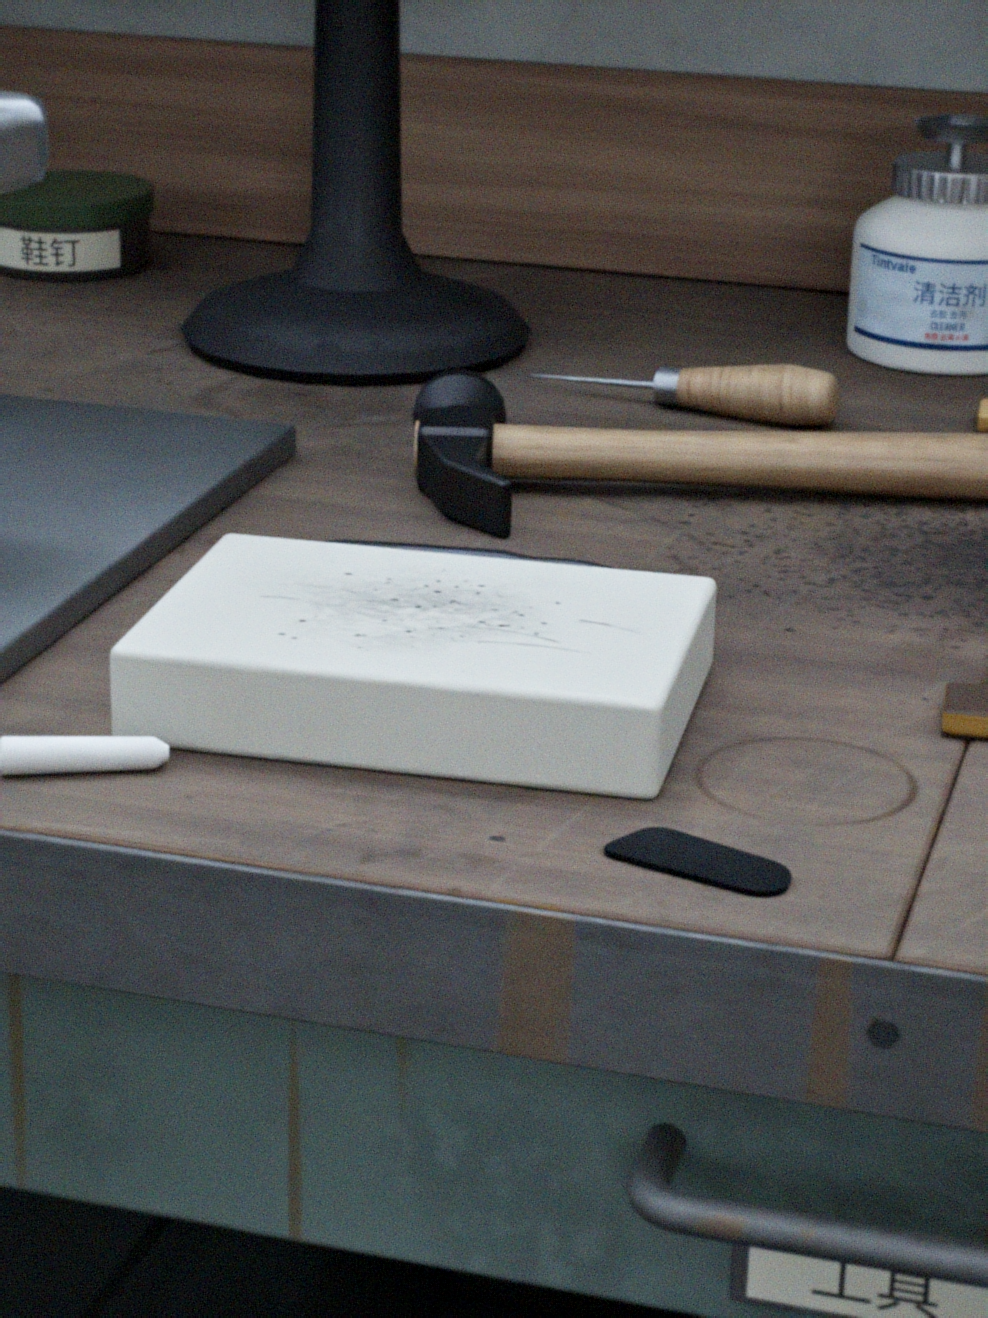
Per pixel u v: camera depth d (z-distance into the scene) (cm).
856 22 132.4
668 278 136.3
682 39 135.0
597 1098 75.8
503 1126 76.9
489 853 73.8
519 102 135.1
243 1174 80.0
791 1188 75.0
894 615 91.8
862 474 101.9
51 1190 82.1
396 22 117.9
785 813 76.6
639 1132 75.8
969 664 87.7
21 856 74.6
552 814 76.2
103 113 141.4
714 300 132.3
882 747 81.2
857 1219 74.8
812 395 110.9
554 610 82.7
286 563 86.1
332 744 78.5
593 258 136.7
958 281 118.5
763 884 71.9
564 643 80.1
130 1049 79.6
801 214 133.1
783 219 133.4
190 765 78.8
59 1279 103.9
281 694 78.3
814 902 71.4
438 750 77.9
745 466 102.0
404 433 110.2
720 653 88.1
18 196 132.3
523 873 72.7
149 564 94.2
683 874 72.5
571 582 85.1
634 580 85.4
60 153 142.8
